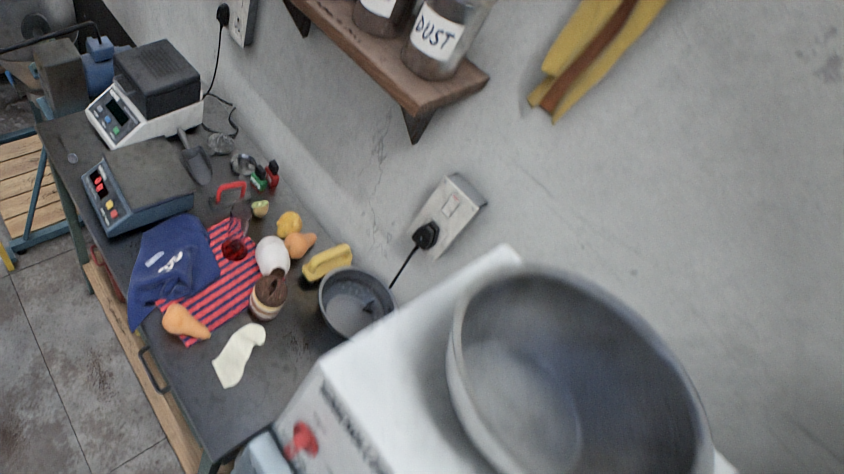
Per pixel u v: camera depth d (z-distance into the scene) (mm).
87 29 2349
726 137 495
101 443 1644
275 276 978
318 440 437
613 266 641
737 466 606
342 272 1036
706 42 480
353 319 1043
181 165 1106
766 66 451
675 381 326
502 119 695
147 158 1104
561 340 386
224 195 1160
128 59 1157
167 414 1500
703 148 514
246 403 912
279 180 1245
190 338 964
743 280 528
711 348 580
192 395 907
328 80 985
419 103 624
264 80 1188
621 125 571
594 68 559
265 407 913
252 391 927
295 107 1120
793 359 518
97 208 1067
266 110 1233
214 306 1011
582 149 618
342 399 361
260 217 1153
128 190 1044
